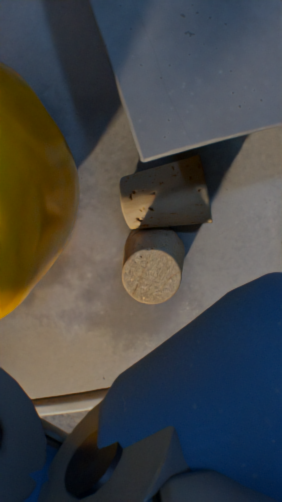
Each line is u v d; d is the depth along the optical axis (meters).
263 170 0.132
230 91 0.069
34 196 0.066
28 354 0.161
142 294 0.117
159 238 0.122
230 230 0.139
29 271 0.073
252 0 0.063
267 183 0.133
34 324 0.156
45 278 0.150
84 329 0.155
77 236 0.144
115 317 0.152
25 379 0.165
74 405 0.165
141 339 0.154
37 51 0.124
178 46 0.067
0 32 0.122
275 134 0.128
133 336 0.154
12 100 0.067
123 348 0.156
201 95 0.070
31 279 0.076
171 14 0.065
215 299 0.147
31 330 0.157
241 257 0.142
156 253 0.113
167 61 0.068
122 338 0.155
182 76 0.069
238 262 0.143
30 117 0.072
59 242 0.093
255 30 0.065
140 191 0.118
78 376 0.162
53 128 0.086
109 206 0.140
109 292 0.149
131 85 0.070
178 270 0.114
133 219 0.122
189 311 0.149
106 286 0.149
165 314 0.150
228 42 0.066
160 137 0.073
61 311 0.153
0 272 0.064
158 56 0.068
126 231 0.142
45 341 0.158
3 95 0.064
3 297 0.067
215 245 0.141
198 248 0.142
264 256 0.141
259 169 0.132
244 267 0.143
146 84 0.070
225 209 0.137
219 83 0.069
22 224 0.065
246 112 0.070
